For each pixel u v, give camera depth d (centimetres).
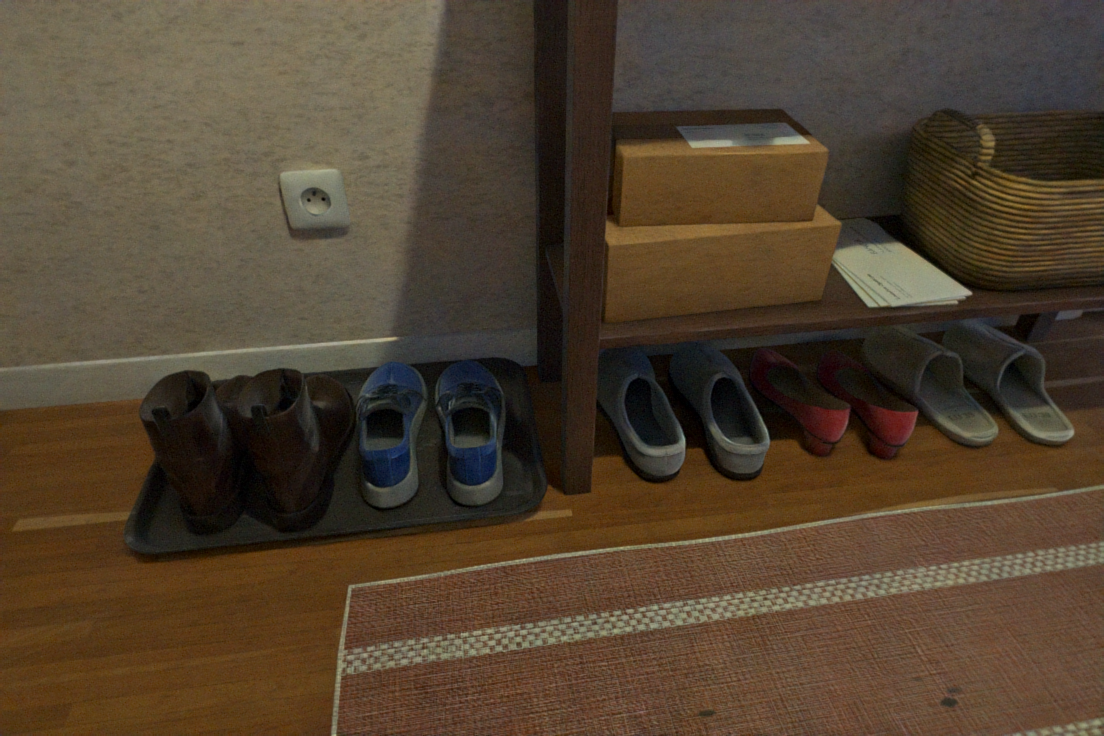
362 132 88.2
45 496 90.4
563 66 81.3
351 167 90.6
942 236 87.8
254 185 90.3
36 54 78.1
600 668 71.0
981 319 120.8
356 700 68.4
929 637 73.8
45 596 78.3
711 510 88.5
